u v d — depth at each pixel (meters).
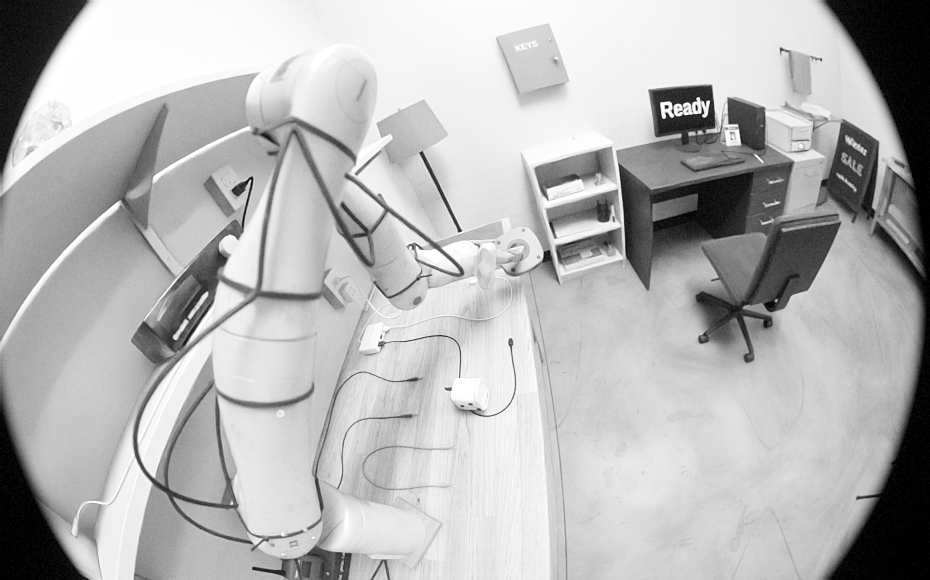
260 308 0.158
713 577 0.378
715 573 0.386
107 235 0.234
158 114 0.184
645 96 1.215
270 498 0.167
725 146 1.069
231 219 0.550
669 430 0.967
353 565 0.365
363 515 0.289
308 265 0.184
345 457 0.575
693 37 0.832
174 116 0.227
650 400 1.116
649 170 1.192
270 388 0.167
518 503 0.384
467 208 1.893
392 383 0.694
